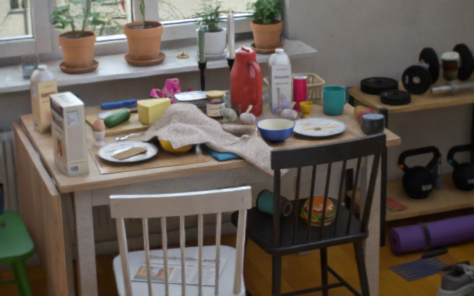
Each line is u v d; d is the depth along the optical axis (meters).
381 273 4.689
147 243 3.409
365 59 5.074
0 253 3.873
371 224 4.153
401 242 4.794
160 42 4.619
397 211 4.941
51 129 4.133
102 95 4.716
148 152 3.892
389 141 4.014
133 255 3.835
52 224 3.729
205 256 3.816
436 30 5.150
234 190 3.365
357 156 3.785
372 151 3.808
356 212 5.286
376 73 5.114
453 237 4.871
